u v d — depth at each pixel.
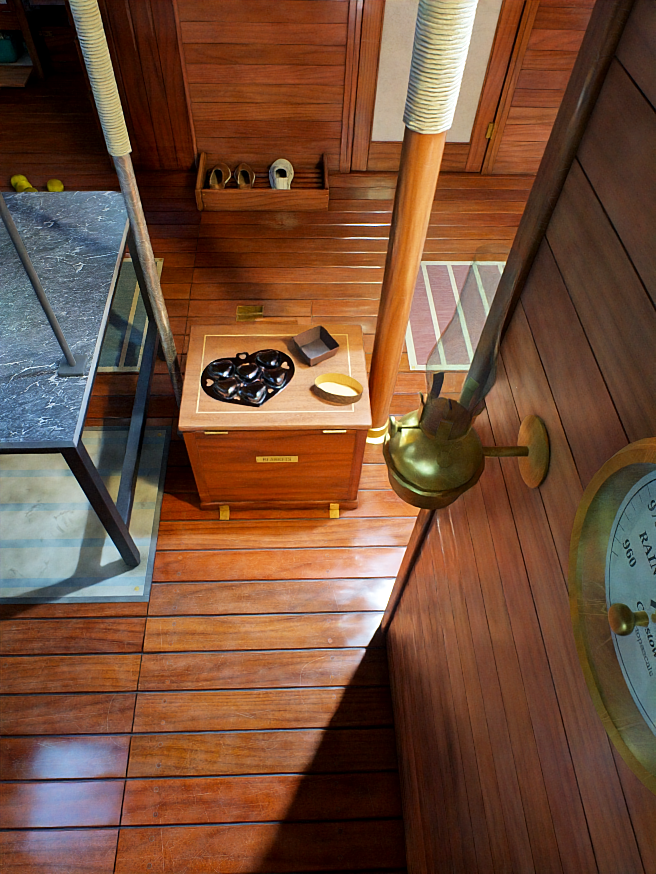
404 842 1.493
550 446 0.625
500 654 0.783
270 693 1.690
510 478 0.743
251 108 2.940
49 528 1.961
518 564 0.717
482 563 0.856
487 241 2.919
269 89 2.870
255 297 2.638
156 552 1.928
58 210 1.779
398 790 1.559
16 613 1.799
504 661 0.768
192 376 1.743
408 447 0.627
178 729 1.629
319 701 1.682
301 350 1.761
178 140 3.061
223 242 2.855
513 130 3.073
